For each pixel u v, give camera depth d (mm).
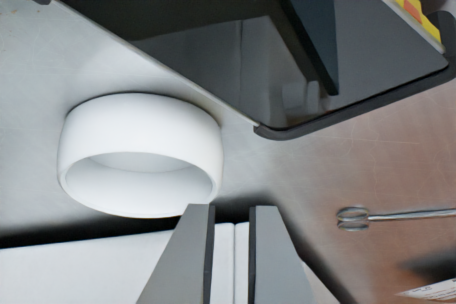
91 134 521
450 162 588
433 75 429
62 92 539
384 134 558
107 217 714
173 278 214
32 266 737
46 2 399
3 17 473
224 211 685
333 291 854
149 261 683
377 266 782
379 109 530
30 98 549
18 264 745
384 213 672
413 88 437
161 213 592
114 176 611
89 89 533
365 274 804
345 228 700
